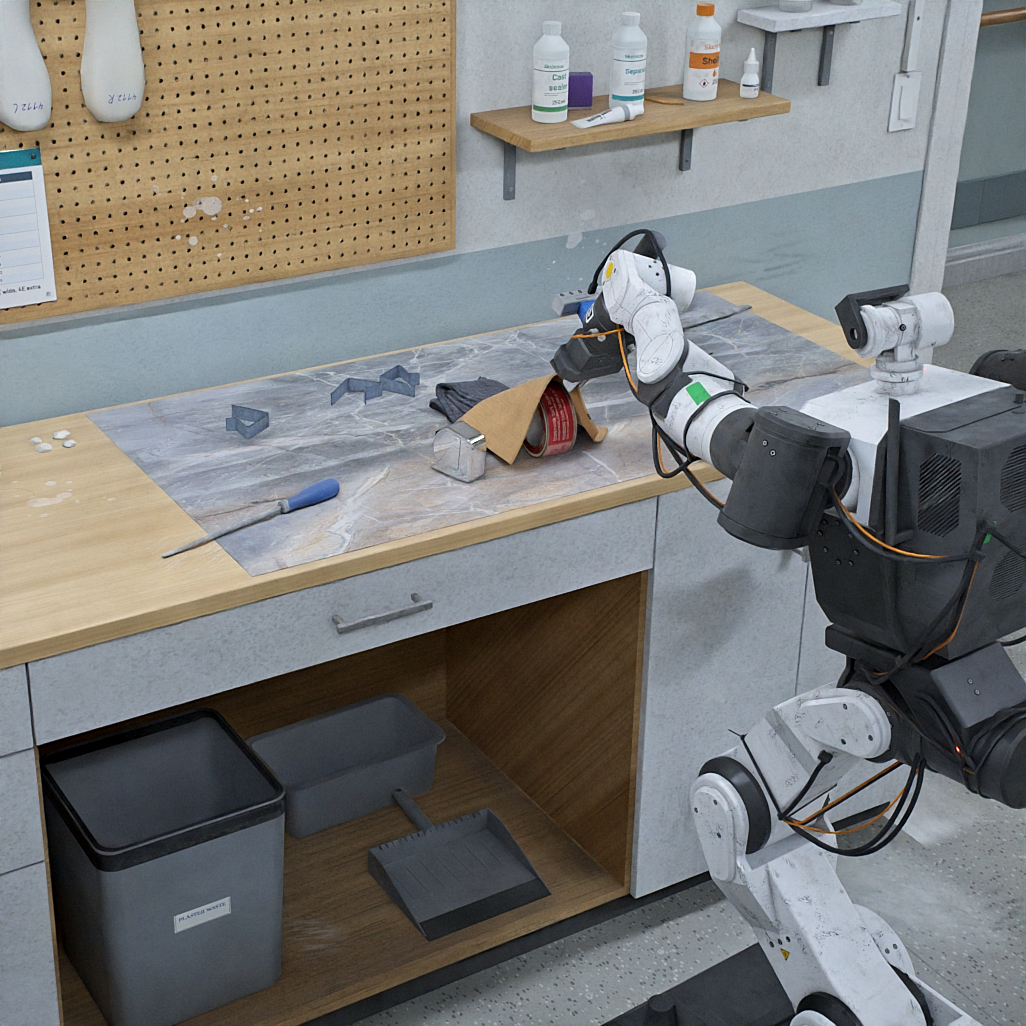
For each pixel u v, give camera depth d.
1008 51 6.103
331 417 3.010
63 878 2.919
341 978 2.995
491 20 3.158
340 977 2.997
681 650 3.031
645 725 3.056
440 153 3.181
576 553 2.823
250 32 2.916
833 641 2.394
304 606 2.588
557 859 3.280
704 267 3.624
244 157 2.991
